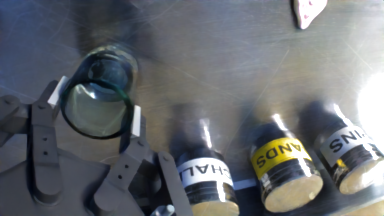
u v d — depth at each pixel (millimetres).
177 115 247
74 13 172
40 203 89
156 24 189
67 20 174
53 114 142
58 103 141
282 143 259
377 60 240
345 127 273
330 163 268
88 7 171
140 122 182
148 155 160
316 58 229
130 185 304
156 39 197
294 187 228
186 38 200
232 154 294
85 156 263
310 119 279
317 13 190
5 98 116
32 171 97
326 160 277
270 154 254
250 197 316
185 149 278
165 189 142
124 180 120
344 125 277
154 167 157
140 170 161
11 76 192
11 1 155
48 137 111
